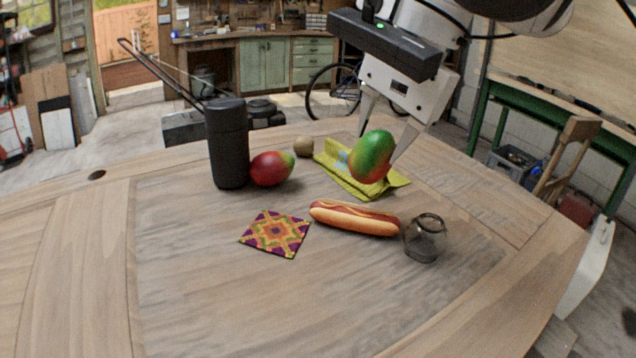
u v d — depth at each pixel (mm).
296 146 636
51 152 2178
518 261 378
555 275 345
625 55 650
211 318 296
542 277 345
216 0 3238
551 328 298
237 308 313
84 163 2003
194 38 2824
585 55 827
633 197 1510
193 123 1890
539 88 1133
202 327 283
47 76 1909
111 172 536
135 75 4680
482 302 316
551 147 2238
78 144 2346
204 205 480
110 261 330
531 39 1046
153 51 5345
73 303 256
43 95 1986
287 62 3686
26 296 235
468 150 1651
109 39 4606
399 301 334
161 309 293
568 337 278
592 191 1905
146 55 1685
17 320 207
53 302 246
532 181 1336
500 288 334
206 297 320
